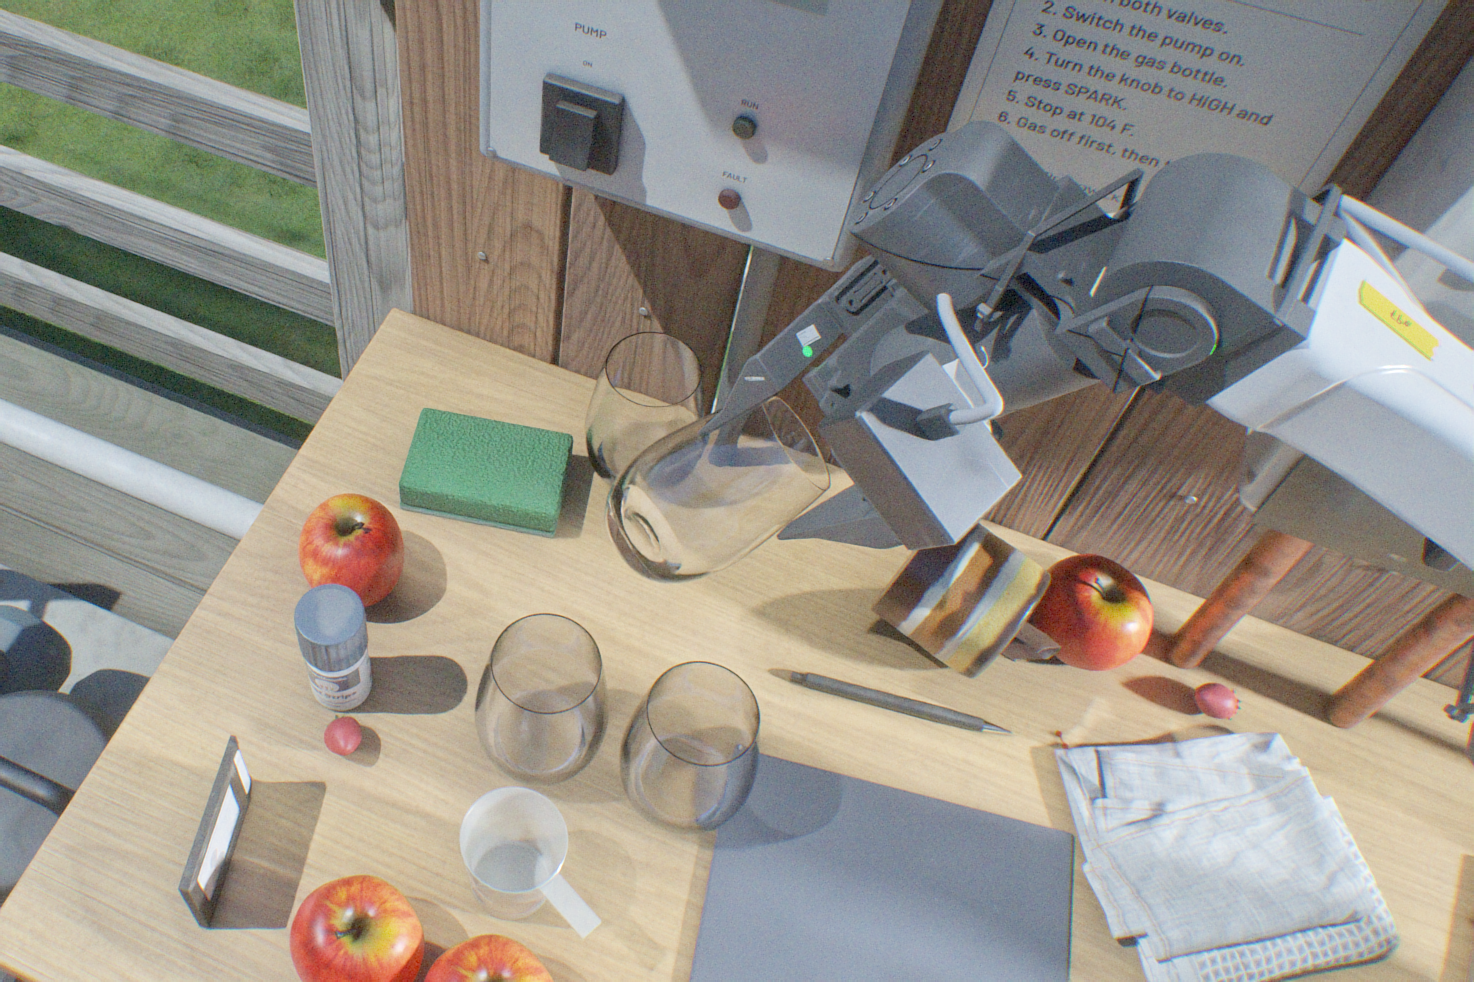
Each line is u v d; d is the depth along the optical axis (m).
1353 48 0.617
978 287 0.569
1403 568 0.666
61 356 2.139
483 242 0.979
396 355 1.051
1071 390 0.589
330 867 0.829
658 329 0.971
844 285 0.688
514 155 0.784
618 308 0.972
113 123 2.442
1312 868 0.805
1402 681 0.829
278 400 1.868
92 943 0.803
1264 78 0.645
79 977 0.792
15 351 2.144
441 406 1.025
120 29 2.586
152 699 0.890
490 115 0.768
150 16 2.608
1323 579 0.882
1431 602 0.858
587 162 0.739
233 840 0.828
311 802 0.852
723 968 0.794
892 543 0.673
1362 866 0.813
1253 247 0.507
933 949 0.801
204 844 0.764
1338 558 0.863
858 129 0.671
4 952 0.800
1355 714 0.869
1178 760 0.859
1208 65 0.652
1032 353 0.575
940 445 0.552
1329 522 0.664
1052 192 0.561
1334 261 0.516
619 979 0.794
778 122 0.688
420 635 0.918
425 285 1.046
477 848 0.837
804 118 0.679
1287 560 0.793
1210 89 0.660
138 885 0.822
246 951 0.801
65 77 1.521
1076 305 0.547
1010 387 0.596
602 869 0.830
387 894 0.763
